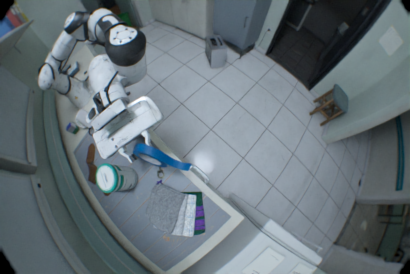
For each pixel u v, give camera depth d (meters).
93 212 0.440
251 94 1.528
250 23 1.092
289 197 1.206
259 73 1.632
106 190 0.338
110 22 0.200
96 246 0.276
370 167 1.117
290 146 1.364
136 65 0.267
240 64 1.664
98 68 0.241
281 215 1.152
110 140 0.273
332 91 1.141
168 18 1.725
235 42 1.474
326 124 1.435
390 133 0.813
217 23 1.355
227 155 1.325
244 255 0.367
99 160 0.517
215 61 1.502
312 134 1.414
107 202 0.465
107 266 0.249
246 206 0.689
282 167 1.298
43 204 0.168
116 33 0.189
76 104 0.558
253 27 1.198
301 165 1.304
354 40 0.576
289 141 1.380
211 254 0.496
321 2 1.252
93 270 0.182
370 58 0.499
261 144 1.363
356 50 0.609
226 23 1.275
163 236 0.441
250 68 1.651
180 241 0.438
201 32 1.617
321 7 1.370
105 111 0.219
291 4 0.844
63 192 0.319
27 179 0.143
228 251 0.431
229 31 1.360
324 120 1.481
